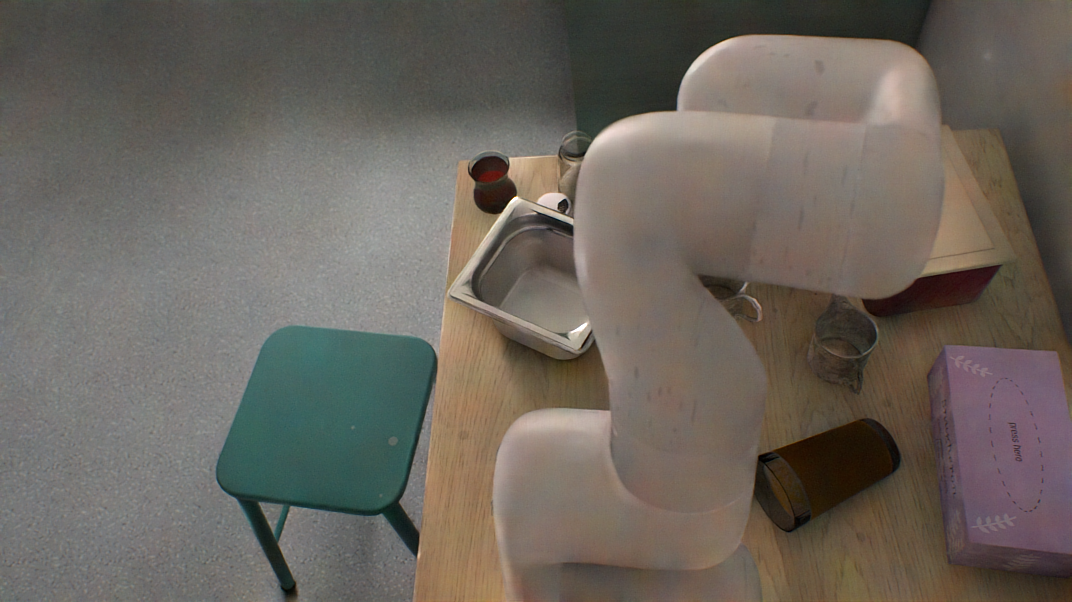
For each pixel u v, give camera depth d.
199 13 2.661
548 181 1.184
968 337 0.987
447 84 2.374
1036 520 0.811
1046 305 0.996
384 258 2.093
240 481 1.326
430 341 1.954
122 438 1.926
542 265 1.101
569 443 0.521
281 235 2.171
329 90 2.420
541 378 1.029
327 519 1.766
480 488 0.967
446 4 2.544
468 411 1.019
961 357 0.901
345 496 1.291
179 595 1.726
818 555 0.885
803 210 0.412
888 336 1.000
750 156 0.421
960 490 0.838
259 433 1.364
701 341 0.435
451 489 0.971
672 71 1.571
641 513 0.501
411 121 2.319
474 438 1.000
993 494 0.827
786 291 1.048
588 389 1.013
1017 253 1.035
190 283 2.128
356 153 2.284
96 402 1.984
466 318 1.086
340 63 2.471
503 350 1.055
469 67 2.397
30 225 2.292
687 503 0.486
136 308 2.109
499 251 1.036
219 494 1.826
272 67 2.497
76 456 1.918
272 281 2.100
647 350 0.430
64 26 2.703
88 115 2.485
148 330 2.070
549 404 1.010
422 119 2.318
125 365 2.026
